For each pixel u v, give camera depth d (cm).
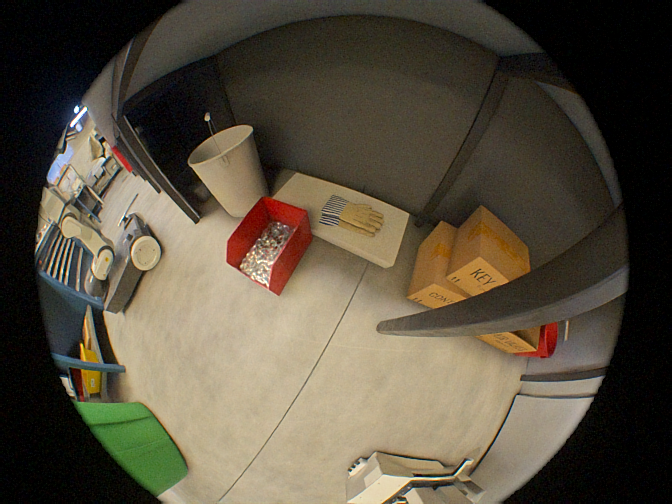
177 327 52.1
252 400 43.1
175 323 52.7
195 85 39.2
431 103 28.5
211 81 38.1
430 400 42.3
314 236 71.0
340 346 53.2
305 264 65.7
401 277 63.6
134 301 53.9
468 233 37.9
